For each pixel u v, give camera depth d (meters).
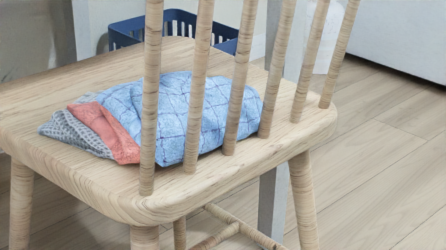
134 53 0.998
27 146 0.738
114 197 0.651
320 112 0.832
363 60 2.224
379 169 1.585
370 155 1.645
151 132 0.604
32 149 0.732
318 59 2.073
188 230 1.347
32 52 1.577
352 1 0.760
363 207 1.438
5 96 0.849
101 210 0.667
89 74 0.921
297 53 1.103
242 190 1.486
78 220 1.367
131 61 0.968
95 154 0.717
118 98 0.695
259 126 0.761
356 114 1.851
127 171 0.692
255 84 0.905
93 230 1.338
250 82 0.911
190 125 0.652
